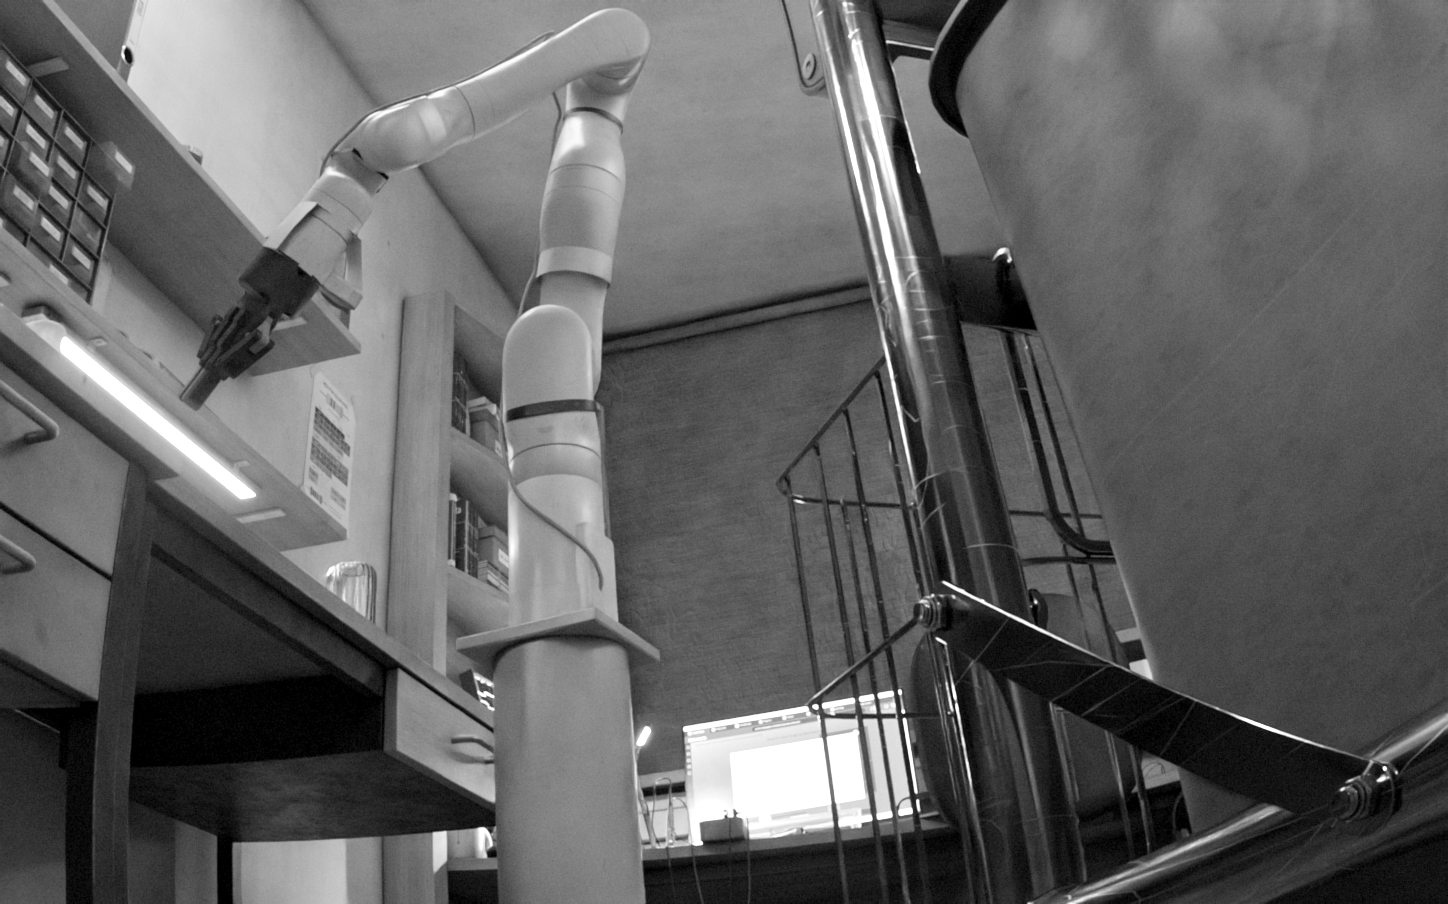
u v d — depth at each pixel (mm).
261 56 3015
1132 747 306
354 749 1600
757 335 4452
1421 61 232
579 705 1137
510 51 3505
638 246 4206
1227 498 260
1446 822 164
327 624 1546
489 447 3399
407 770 1669
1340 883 202
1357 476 230
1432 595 206
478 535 3260
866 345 4324
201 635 1553
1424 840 168
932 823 2631
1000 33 363
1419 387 221
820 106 3773
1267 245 262
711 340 4486
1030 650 269
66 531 1054
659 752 3683
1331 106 251
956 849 2671
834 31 417
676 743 3687
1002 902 257
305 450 2772
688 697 3764
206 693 1694
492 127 1580
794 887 3017
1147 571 280
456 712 1791
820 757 3222
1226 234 273
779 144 3885
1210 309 274
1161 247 291
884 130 388
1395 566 216
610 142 1606
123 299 2274
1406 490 218
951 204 4172
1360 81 245
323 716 1638
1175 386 280
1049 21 342
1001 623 280
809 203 4110
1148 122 301
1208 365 272
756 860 2672
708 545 4039
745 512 4076
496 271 4243
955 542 309
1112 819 2687
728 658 3807
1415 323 224
